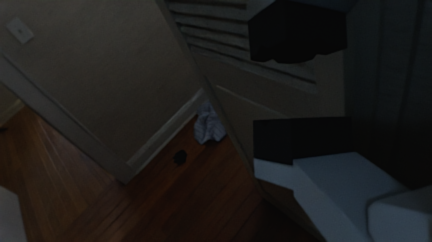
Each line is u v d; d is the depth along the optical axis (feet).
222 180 5.227
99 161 5.509
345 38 0.185
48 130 9.704
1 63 3.760
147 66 5.604
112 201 5.987
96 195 6.323
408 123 1.923
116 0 4.685
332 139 0.177
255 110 2.200
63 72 4.494
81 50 4.577
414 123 1.882
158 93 6.035
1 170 9.167
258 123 0.199
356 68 1.543
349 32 1.035
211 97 2.771
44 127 10.023
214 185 5.221
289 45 0.177
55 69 4.387
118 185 6.261
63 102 4.666
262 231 4.257
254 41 0.199
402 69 1.471
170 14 2.048
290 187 0.165
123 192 6.044
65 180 7.213
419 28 1.352
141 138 6.134
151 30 5.376
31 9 3.838
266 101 1.913
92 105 5.064
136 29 5.147
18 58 3.946
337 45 0.182
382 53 1.490
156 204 5.452
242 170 5.203
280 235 4.104
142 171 6.264
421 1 1.203
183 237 4.722
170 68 6.025
